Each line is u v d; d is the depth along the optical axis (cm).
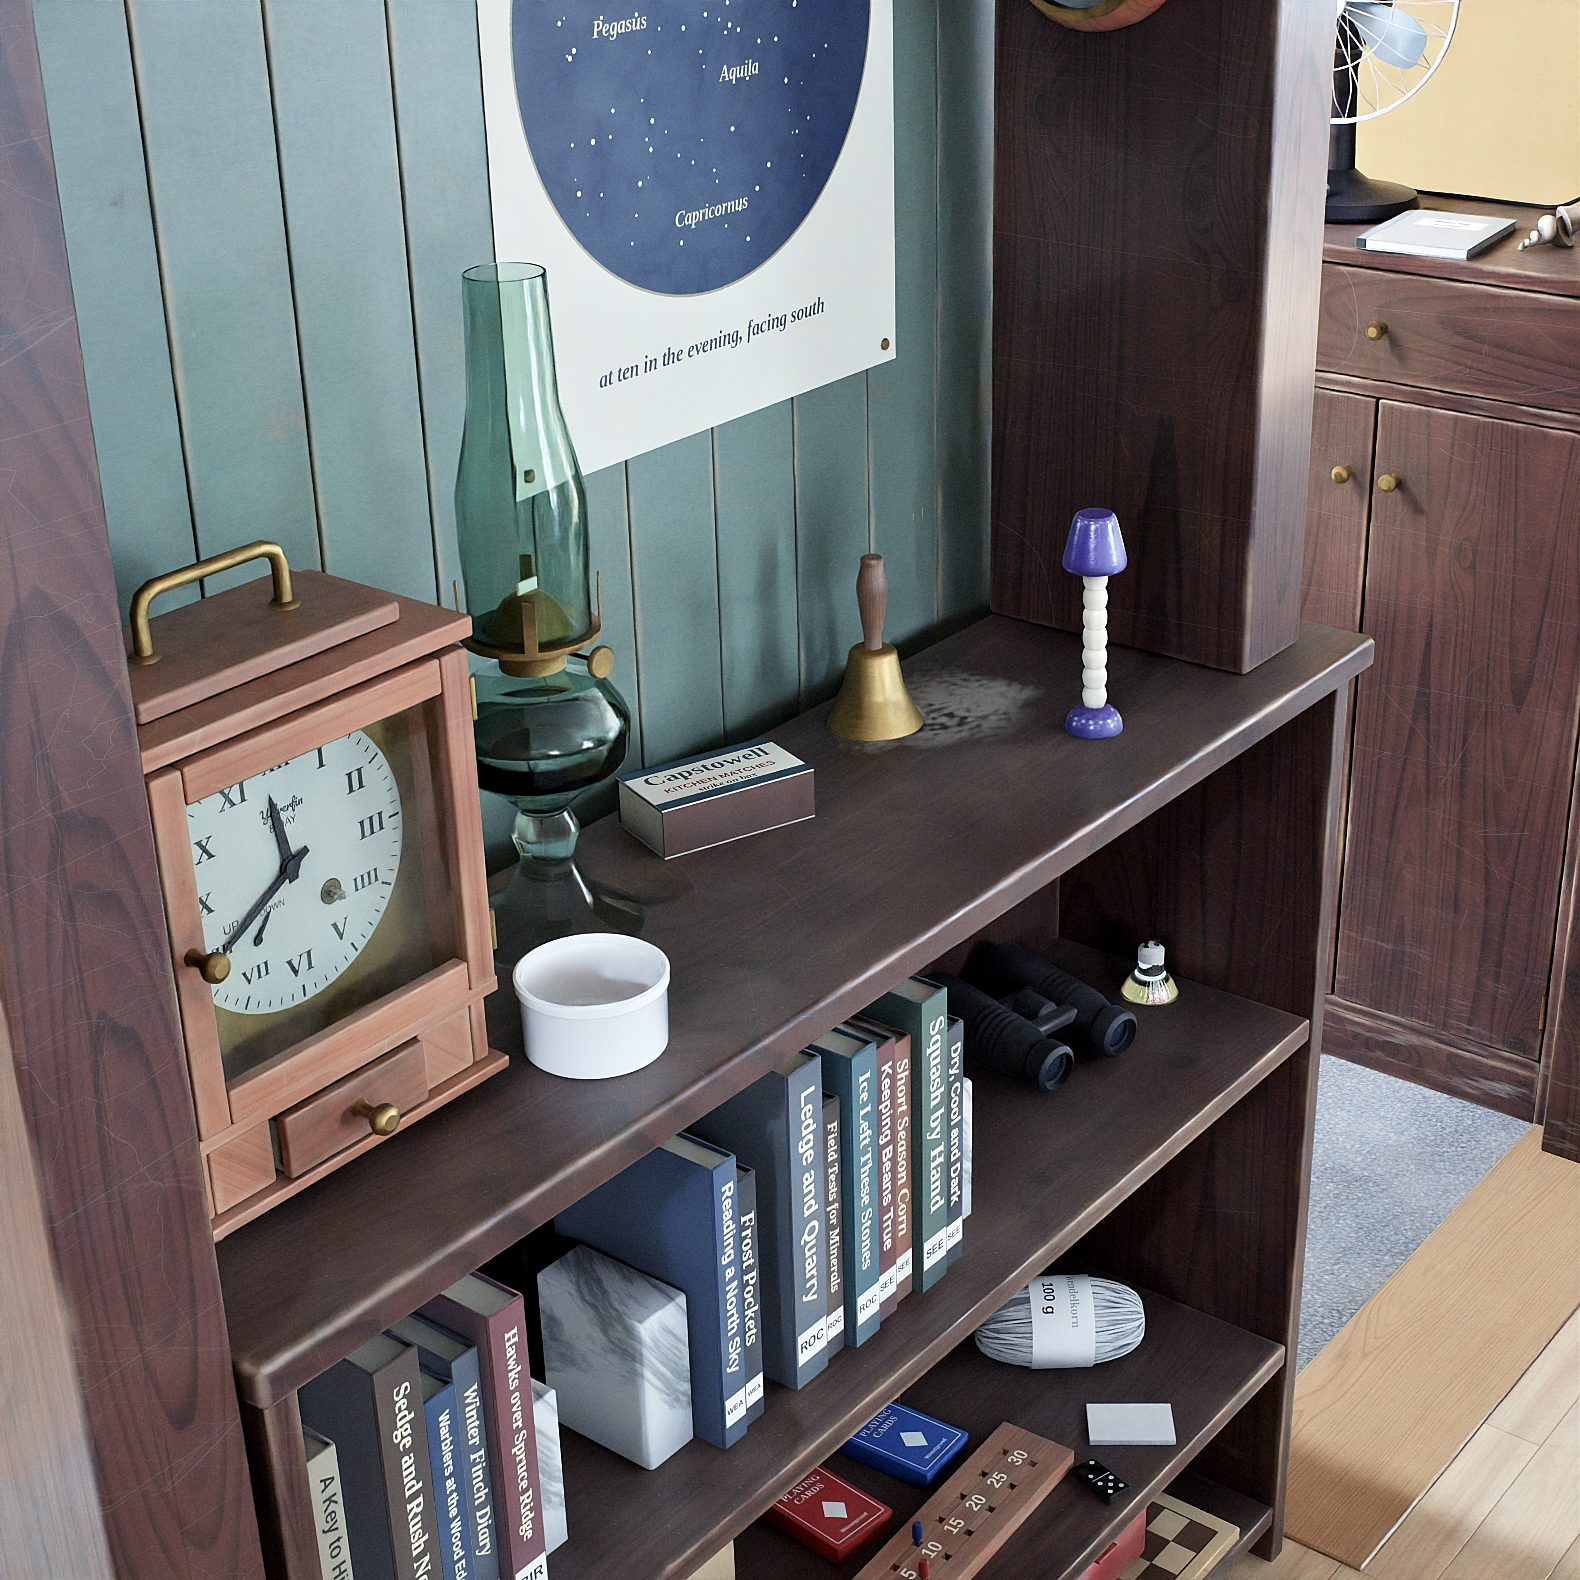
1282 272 181.5
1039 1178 193.1
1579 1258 282.0
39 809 102.0
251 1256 127.4
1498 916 300.3
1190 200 181.3
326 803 130.2
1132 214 184.8
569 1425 167.1
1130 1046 210.5
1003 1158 195.7
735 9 168.6
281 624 126.5
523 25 153.6
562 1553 156.6
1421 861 304.4
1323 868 207.8
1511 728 290.4
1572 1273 279.5
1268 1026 212.9
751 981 151.9
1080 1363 223.9
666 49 164.2
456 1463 142.6
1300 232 182.2
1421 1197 294.4
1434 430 283.3
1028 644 200.5
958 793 175.5
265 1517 126.0
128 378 137.1
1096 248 187.7
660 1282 162.1
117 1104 109.2
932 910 159.7
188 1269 115.1
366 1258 127.0
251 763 120.3
